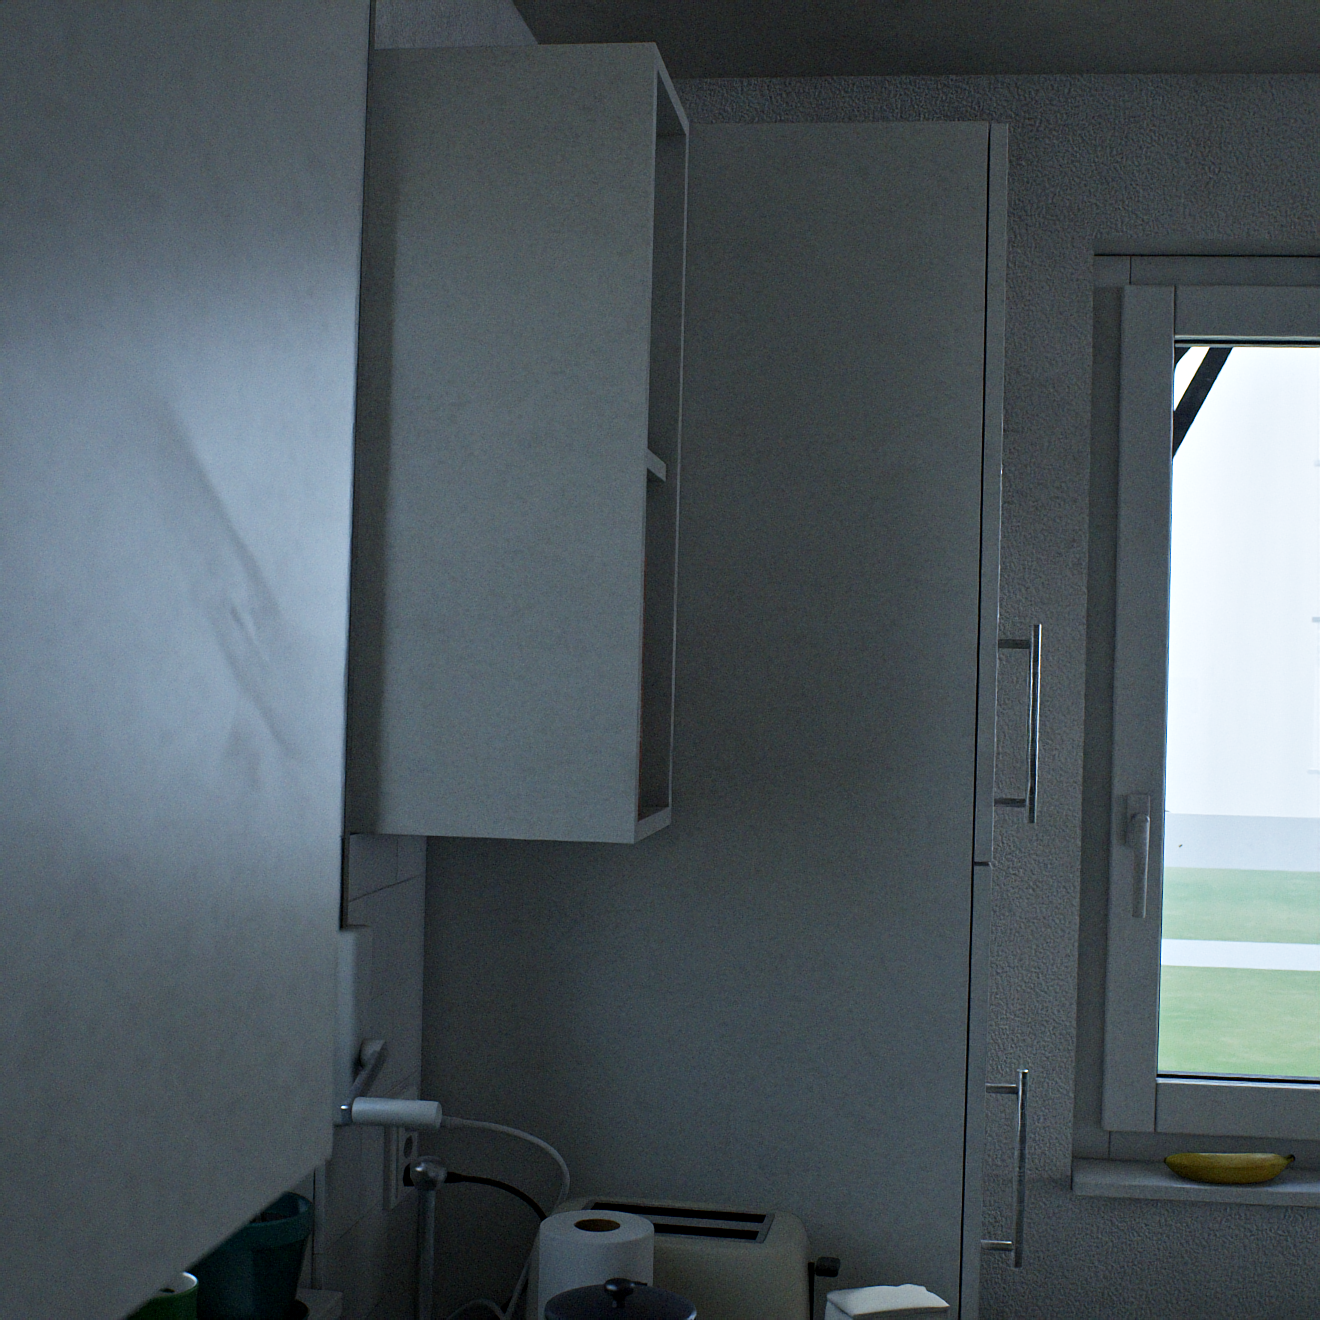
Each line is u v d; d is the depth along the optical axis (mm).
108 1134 398
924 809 1882
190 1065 443
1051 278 2494
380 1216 1806
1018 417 2497
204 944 450
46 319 361
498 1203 1934
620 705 1672
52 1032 371
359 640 1705
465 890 1944
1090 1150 2557
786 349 1908
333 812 548
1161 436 2540
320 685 534
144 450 409
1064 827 2481
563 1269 1613
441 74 1703
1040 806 2485
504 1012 1936
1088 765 2566
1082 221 2489
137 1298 414
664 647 1900
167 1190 430
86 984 386
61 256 366
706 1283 1711
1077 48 2392
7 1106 352
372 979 1764
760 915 1903
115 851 399
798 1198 1893
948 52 2425
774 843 1902
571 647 1679
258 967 488
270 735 493
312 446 521
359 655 1705
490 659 1689
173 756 429
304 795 522
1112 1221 2464
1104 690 2564
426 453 1699
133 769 407
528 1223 1930
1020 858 2488
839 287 1902
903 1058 1881
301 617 516
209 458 446
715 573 1914
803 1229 1800
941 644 1883
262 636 486
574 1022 1926
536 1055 1931
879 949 1886
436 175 1702
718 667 1912
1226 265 2551
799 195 1909
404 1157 1842
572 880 1929
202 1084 451
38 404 359
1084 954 2562
